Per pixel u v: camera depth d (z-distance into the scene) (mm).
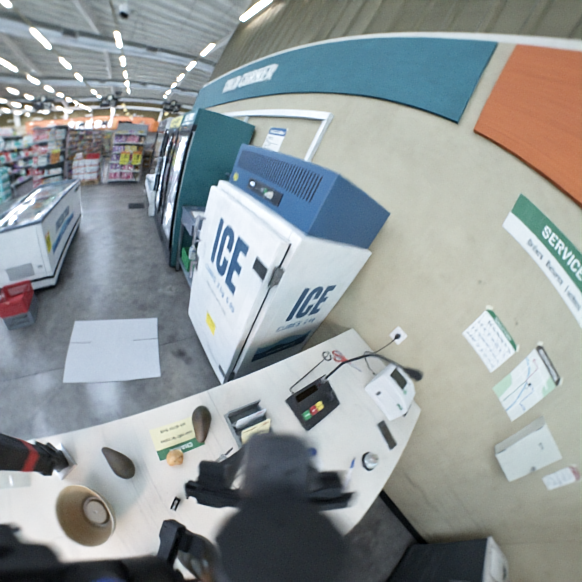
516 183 341
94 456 315
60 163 2419
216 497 133
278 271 716
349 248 879
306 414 668
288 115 1222
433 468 875
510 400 521
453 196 656
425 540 746
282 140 1408
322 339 1538
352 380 935
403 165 803
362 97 772
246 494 94
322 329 1522
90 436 347
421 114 571
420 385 981
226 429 562
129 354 1392
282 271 729
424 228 832
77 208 1900
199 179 1740
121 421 431
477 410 688
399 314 1044
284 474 101
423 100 493
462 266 720
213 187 962
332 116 986
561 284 264
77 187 1672
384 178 916
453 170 600
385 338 1136
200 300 1343
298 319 1152
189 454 460
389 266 1041
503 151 319
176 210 1869
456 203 656
